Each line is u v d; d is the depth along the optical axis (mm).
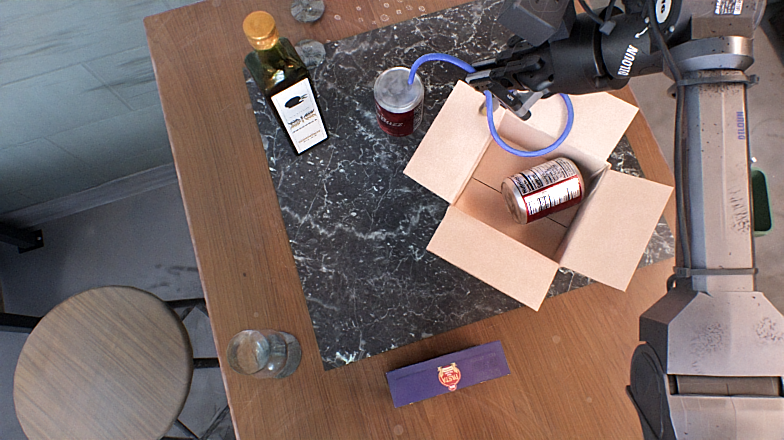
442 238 651
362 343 721
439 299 735
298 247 758
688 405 357
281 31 851
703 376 365
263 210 774
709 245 362
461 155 689
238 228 768
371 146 796
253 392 709
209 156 798
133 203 1782
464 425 693
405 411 699
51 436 955
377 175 784
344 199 775
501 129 767
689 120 375
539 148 757
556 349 716
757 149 1790
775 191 1750
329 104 815
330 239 760
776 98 1837
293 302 739
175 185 1796
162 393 970
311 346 723
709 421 354
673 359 359
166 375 978
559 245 744
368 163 789
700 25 369
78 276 1721
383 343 721
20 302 1703
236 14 861
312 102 679
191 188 785
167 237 1749
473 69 616
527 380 706
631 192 672
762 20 1917
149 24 860
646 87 1857
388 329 726
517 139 768
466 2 859
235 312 737
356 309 733
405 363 715
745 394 361
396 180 781
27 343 998
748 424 353
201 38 851
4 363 1654
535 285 636
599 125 698
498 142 699
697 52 369
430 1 861
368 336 724
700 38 368
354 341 722
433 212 767
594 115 699
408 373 587
